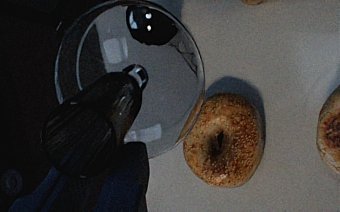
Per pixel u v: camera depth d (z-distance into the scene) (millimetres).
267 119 353
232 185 347
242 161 339
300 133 338
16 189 1685
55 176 119
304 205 339
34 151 1737
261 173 358
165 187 413
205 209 389
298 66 337
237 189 370
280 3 343
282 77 344
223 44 372
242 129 334
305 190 338
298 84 338
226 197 377
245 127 334
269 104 351
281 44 344
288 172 345
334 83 323
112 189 105
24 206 104
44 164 1707
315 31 329
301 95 337
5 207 1629
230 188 374
